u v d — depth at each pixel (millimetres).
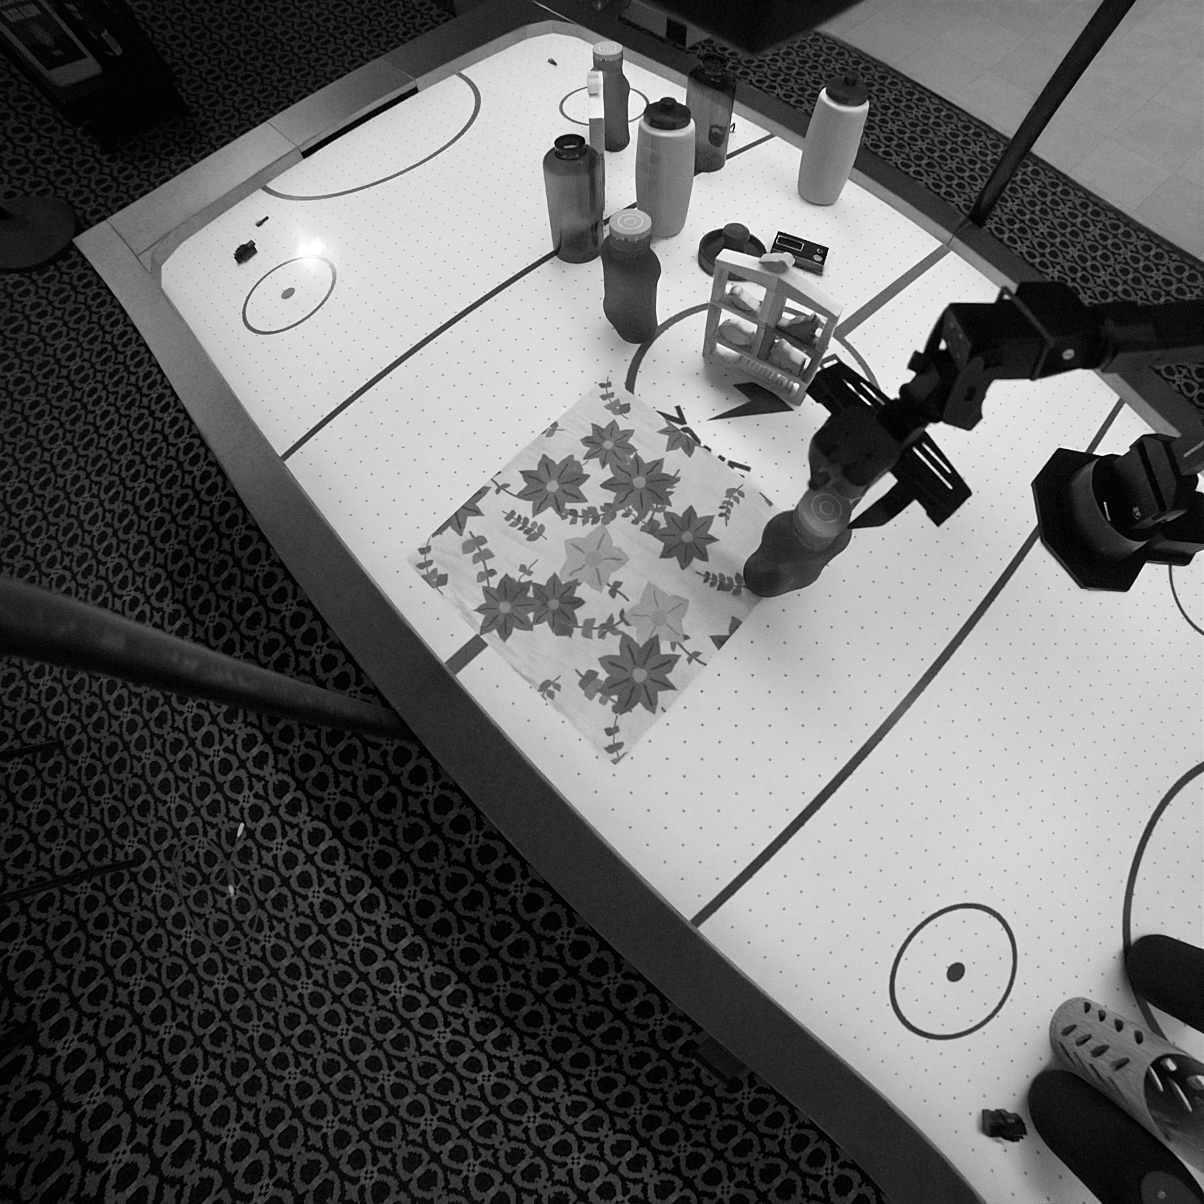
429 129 943
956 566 712
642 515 728
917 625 694
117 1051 1190
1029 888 610
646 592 705
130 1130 1150
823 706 672
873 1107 524
